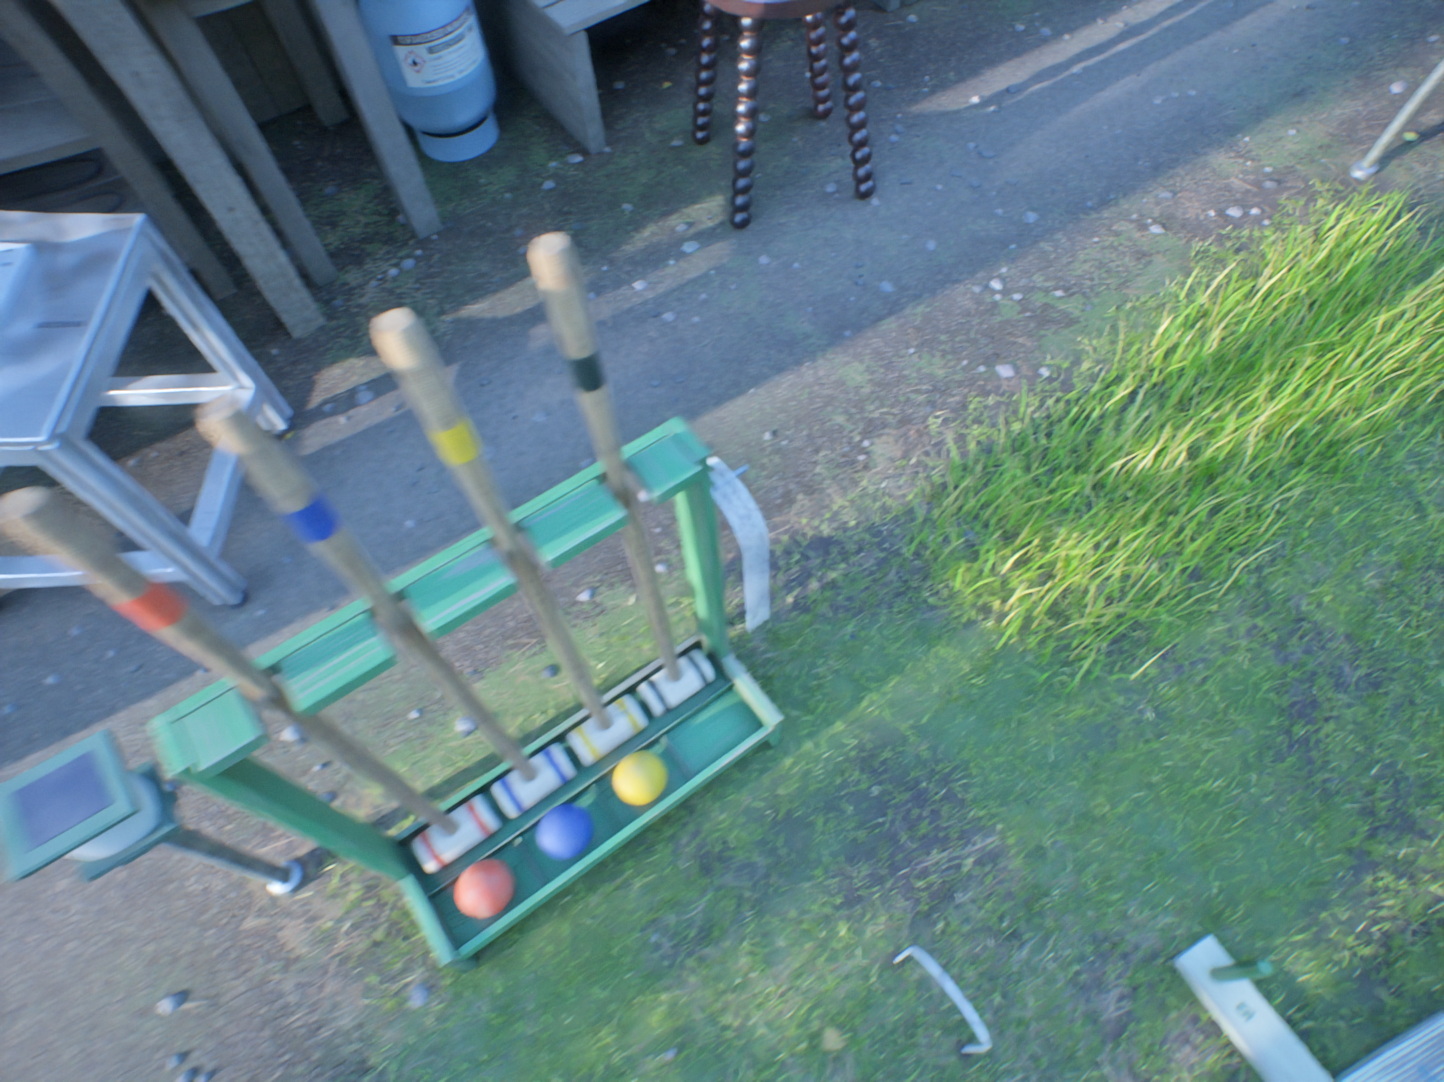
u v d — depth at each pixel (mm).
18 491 537
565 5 1834
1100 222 1897
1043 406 1661
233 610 1510
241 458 588
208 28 1962
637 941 1229
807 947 1219
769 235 1915
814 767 1338
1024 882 1250
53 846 863
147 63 1354
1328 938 1204
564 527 835
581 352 702
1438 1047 1133
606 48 2270
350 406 1721
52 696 1444
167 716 756
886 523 1548
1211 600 1454
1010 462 1531
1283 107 2053
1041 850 1261
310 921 1259
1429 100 2027
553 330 1801
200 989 1222
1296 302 1753
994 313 1780
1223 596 1456
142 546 1579
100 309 1202
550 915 1250
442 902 1199
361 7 1815
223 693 766
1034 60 2181
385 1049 1177
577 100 1962
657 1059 1159
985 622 1448
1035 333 1751
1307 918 1216
